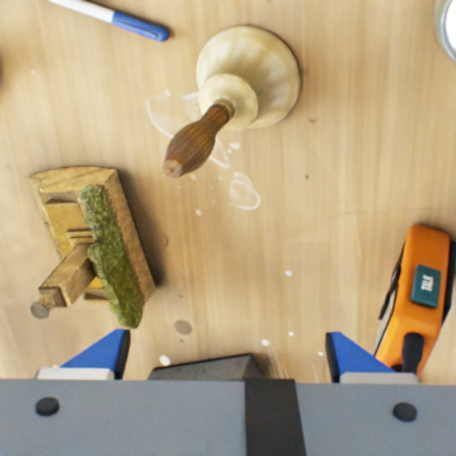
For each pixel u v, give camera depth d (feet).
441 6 1.258
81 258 2.047
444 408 0.624
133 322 2.148
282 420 0.591
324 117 1.818
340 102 1.784
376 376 0.712
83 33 1.899
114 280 2.056
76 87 1.994
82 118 2.043
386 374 0.715
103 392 0.640
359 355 0.761
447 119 1.725
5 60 2.018
